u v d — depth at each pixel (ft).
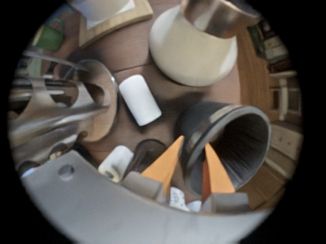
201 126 0.264
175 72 0.342
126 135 0.645
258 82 2.417
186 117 0.430
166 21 0.217
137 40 0.489
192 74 0.316
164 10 0.407
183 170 0.266
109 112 0.535
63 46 0.496
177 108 0.578
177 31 0.212
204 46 0.210
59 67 0.552
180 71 0.325
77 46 0.503
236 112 0.198
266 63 2.078
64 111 0.215
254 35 1.790
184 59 0.275
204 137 0.221
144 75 0.545
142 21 0.446
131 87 0.428
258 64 2.208
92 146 0.701
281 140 1.827
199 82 0.352
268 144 0.209
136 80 0.434
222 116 0.215
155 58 0.354
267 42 1.502
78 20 0.419
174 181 0.721
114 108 0.527
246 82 2.520
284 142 1.631
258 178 1.654
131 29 0.467
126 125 0.628
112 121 0.546
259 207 0.789
